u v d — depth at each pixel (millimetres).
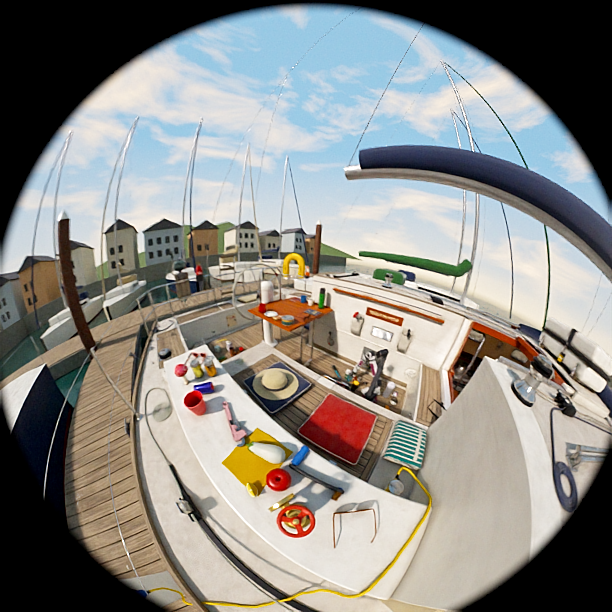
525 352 512
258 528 186
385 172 702
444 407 765
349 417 849
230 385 770
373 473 541
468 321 984
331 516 252
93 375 877
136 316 3300
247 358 1374
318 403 1003
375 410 945
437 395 1011
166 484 273
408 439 656
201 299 5117
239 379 1122
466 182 393
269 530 187
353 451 639
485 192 343
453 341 1153
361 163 722
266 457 411
